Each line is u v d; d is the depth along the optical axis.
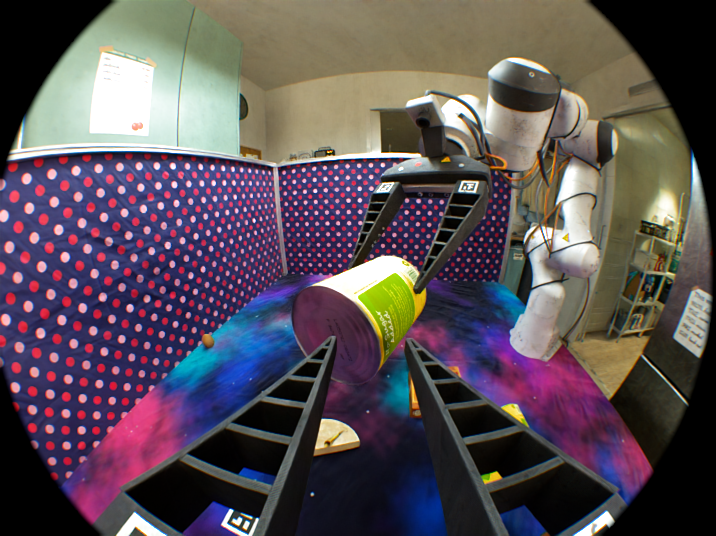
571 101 0.166
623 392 0.358
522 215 1.656
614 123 0.574
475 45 0.880
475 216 0.171
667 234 0.567
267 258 1.056
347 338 0.127
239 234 0.819
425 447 0.313
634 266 0.914
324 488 0.248
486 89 1.360
